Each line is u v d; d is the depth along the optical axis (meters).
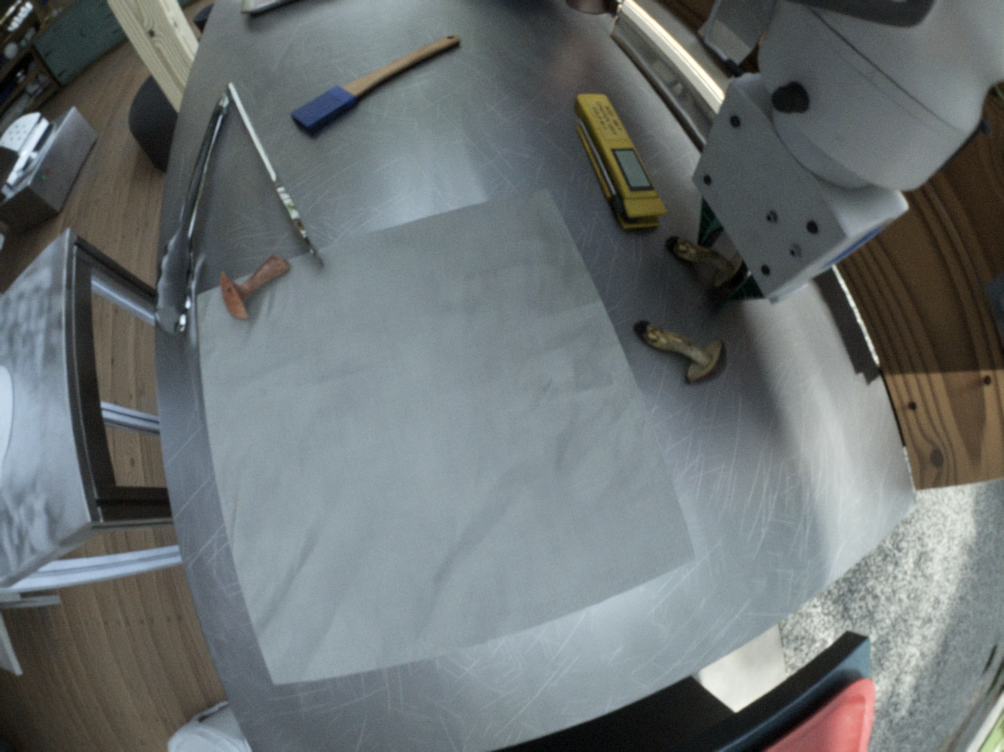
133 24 0.566
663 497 0.242
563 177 0.306
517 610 0.224
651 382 0.262
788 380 0.264
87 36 1.564
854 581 1.009
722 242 0.293
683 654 0.215
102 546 1.021
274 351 0.265
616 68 0.351
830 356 0.269
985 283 0.132
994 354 0.135
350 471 0.245
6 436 0.262
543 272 0.281
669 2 0.329
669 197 0.304
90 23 1.458
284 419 0.253
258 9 0.390
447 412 0.255
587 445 0.250
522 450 0.250
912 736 0.662
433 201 0.298
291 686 0.208
